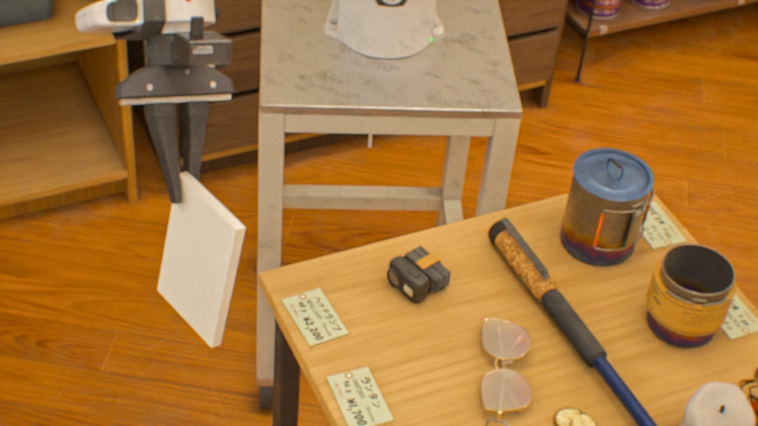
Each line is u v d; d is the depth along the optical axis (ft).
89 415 7.487
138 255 8.497
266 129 6.189
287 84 6.223
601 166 5.173
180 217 4.181
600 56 10.565
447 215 7.964
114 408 7.536
